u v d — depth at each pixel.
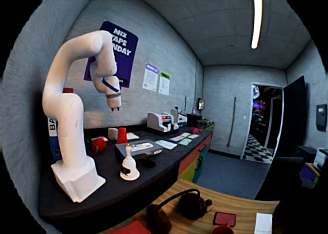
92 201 0.142
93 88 0.584
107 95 0.408
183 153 0.540
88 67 0.516
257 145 2.766
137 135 0.804
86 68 0.506
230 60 1.874
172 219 0.235
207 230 0.161
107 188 0.210
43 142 0.204
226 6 0.531
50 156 0.209
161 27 1.021
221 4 0.532
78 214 0.087
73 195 0.114
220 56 1.846
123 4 0.516
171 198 0.205
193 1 0.621
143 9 0.717
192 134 1.007
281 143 1.087
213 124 2.398
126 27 0.657
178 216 0.250
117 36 0.623
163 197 0.361
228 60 1.906
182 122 1.364
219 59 1.994
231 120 2.147
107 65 0.306
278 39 0.477
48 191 0.073
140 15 0.722
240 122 1.992
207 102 2.564
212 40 1.368
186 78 1.745
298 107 0.577
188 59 1.752
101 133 0.657
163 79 1.216
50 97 0.136
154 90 1.112
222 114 2.303
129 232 0.121
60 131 0.139
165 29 1.091
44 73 0.184
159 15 0.937
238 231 0.102
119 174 0.293
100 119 0.662
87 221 0.107
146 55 0.933
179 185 0.455
